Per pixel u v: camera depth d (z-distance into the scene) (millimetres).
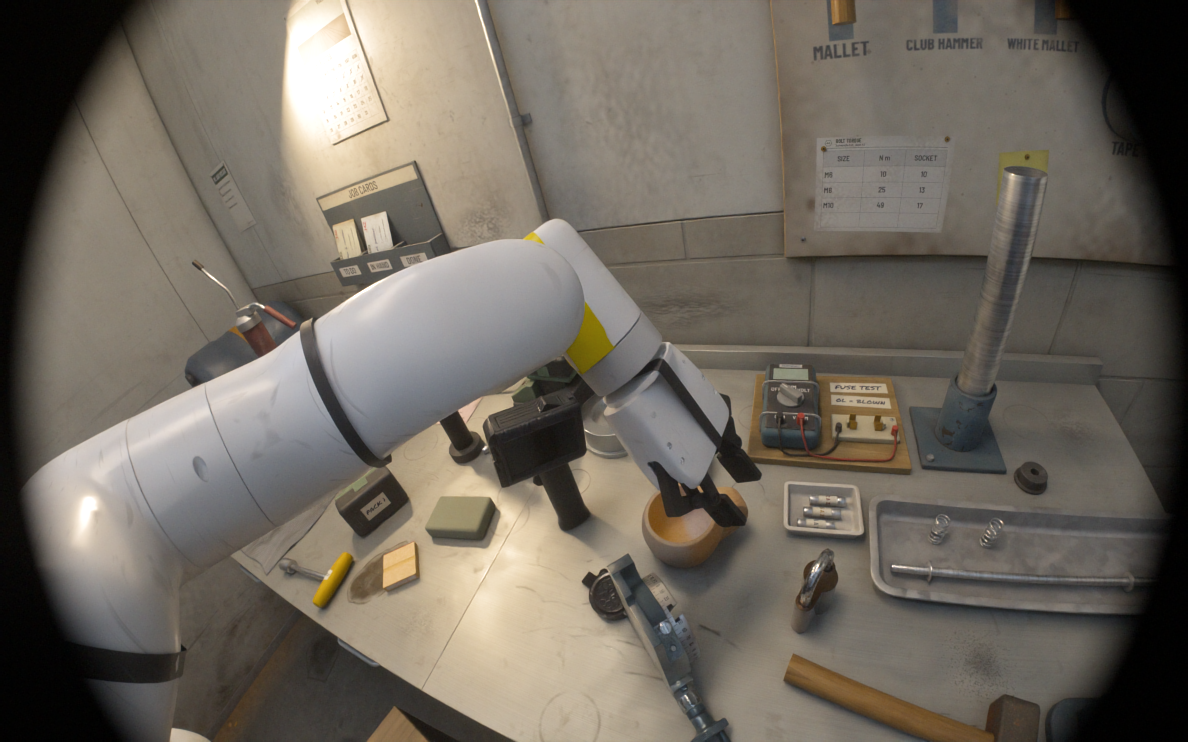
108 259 995
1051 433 530
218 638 1313
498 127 748
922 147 507
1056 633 341
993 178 486
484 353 205
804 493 589
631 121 662
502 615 561
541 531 661
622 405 346
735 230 710
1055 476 478
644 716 424
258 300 1493
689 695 398
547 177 777
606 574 560
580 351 319
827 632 442
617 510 659
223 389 176
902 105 488
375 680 1371
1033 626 358
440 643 544
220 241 1339
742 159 636
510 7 607
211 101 951
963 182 508
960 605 410
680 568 557
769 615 477
